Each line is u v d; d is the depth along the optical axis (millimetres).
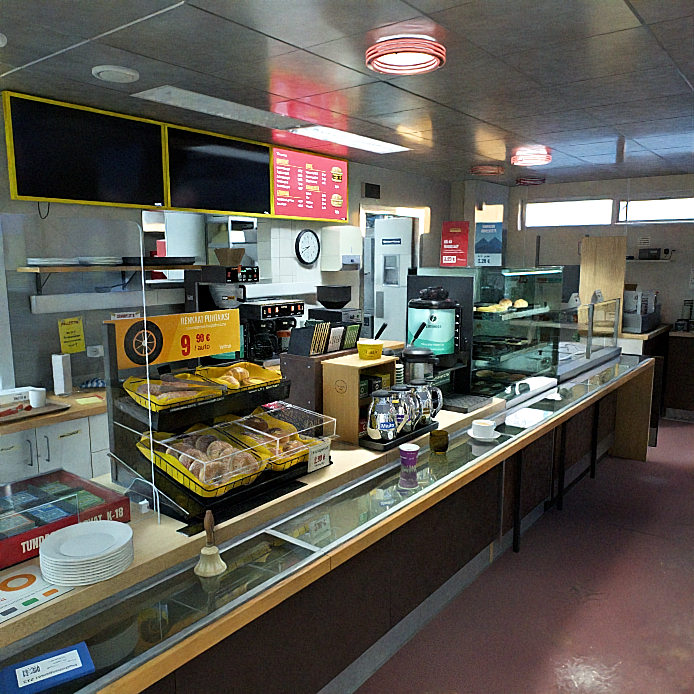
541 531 3721
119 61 2724
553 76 2952
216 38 2436
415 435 2495
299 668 2051
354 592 2271
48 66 2796
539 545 3541
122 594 1449
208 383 2023
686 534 3681
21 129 3246
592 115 3791
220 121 3938
